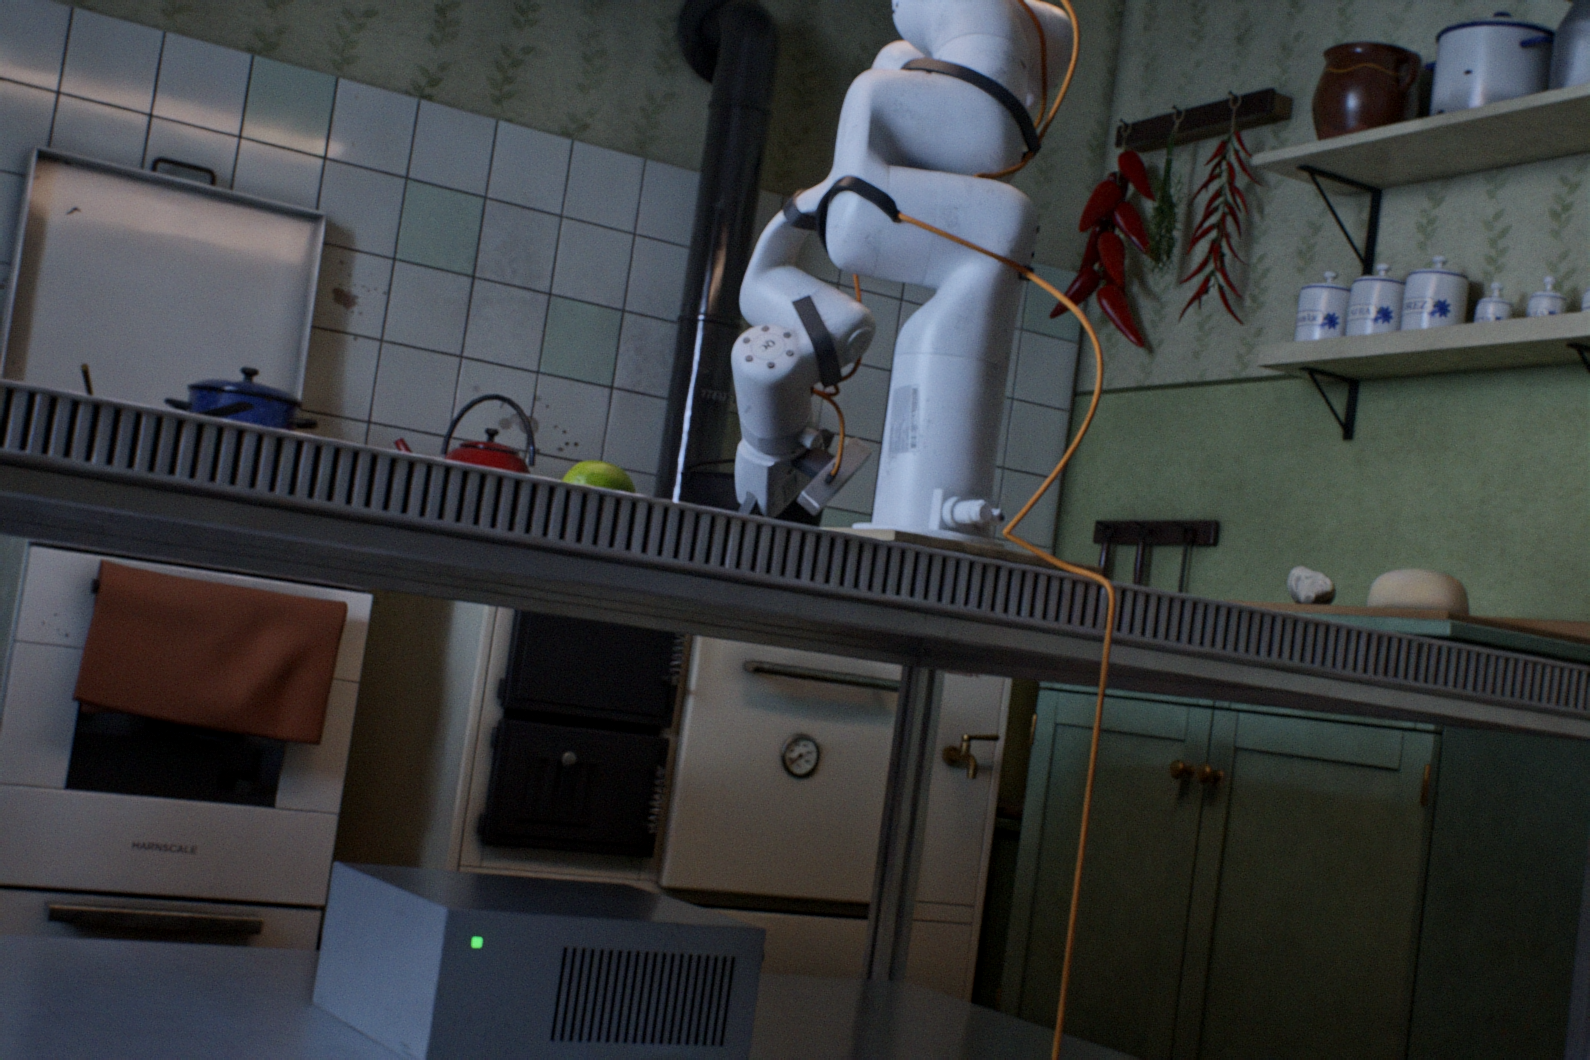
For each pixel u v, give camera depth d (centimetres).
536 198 403.1
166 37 368.7
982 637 168.2
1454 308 364.2
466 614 337.6
